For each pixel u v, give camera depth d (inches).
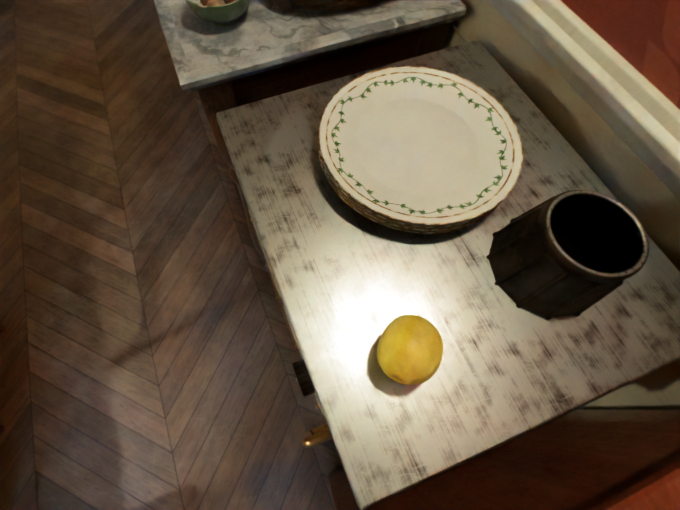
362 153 17.50
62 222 57.07
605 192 17.72
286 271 16.16
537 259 13.47
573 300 13.60
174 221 56.91
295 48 21.23
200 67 20.64
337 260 16.36
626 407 22.31
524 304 15.01
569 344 14.66
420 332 12.75
